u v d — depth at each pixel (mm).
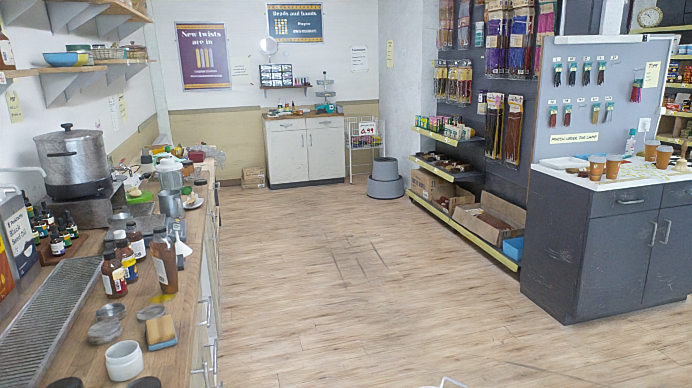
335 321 2582
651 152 2543
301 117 4957
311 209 4498
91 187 1664
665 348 2272
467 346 2332
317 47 5225
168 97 4938
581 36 2285
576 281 2346
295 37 5120
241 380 2129
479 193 3839
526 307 2671
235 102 5147
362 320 2585
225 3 4829
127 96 3515
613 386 2026
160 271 1174
